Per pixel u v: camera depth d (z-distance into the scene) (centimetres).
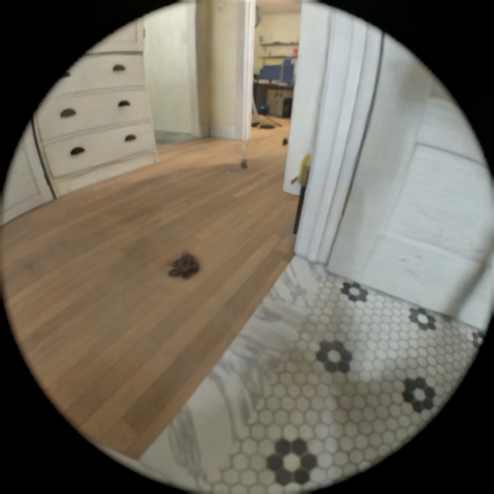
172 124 307.7
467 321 58.5
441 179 48.0
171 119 306.2
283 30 466.3
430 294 62.0
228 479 32.9
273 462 35.6
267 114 577.8
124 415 40.5
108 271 75.3
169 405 43.2
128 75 132.5
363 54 44.7
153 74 281.6
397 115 45.8
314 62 65.7
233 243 91.7
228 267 79.5
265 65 511.0
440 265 56.6
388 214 58.4
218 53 223.6
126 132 148.4
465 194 46.3
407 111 44.3
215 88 247.9
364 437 38.5
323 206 70.3
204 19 205.9
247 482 32.5
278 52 501.3
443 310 61.8
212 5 194.2
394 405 43.3
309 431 40.1
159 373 48.7
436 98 39.7
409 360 52.0
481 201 44.5
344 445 37.6
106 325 57.9
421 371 49.3
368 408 43.3
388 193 55.5
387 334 58.6
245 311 64.2
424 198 52.3
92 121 125.7
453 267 54.7
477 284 52.4
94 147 133.2
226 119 261.9
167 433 38.8
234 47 211.8
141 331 57.3
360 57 45.4
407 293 66.0
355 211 62.7
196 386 46.9
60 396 40.8
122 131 145.6
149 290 69.3
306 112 75.5
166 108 300.7
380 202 57.8
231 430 40.1
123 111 140.4
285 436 39.4
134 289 69.3
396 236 60.1
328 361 52.5
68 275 72.4
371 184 56.8
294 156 86.1
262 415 42.7
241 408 43.7
